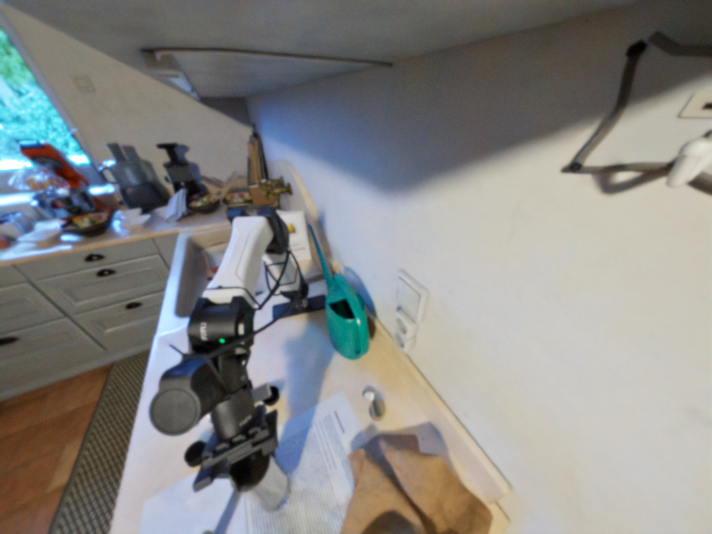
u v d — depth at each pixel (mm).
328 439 508
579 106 184
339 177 632
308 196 931
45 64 1261
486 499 422
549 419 287
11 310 1242
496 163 253
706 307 158
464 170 290
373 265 605
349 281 816
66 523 1001
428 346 484
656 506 216
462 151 285
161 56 262
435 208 353
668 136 148
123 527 403
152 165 1677
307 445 499
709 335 161
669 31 141
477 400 397
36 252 1167
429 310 444
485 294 317
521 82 213
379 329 647
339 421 537
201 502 428
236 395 326
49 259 1208
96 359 1582
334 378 622
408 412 552
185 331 754
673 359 179
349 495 435
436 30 197
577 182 199
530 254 250
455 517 408
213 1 140
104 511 1030
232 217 446
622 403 216
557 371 261
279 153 1216
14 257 1131
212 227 1450
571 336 238
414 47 254
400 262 485
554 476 305
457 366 418
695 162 118
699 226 151
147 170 1678
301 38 218
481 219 289
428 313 449
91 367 1581
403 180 399
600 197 189
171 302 897
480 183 277
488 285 309
